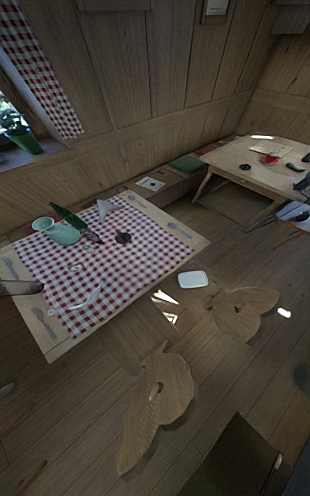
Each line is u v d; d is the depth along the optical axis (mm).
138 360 743
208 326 1187
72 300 634
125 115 1014
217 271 1433
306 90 1373
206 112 1437
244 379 1017
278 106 1568
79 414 933
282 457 828
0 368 1054
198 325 1191
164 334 801
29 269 710
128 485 793
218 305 783
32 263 726
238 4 899
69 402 961
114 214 897
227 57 1129
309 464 798
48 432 894
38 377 1027
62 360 1076
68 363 1067
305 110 1464
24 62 574
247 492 779
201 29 890
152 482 798
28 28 530
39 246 778
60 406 952
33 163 901
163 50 859
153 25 754
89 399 968
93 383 1009
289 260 1492
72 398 971
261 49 1256
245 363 1063
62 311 611
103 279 682
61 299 636
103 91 838
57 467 826
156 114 1146
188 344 1124
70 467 825
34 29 568
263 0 969
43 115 829
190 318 1218
